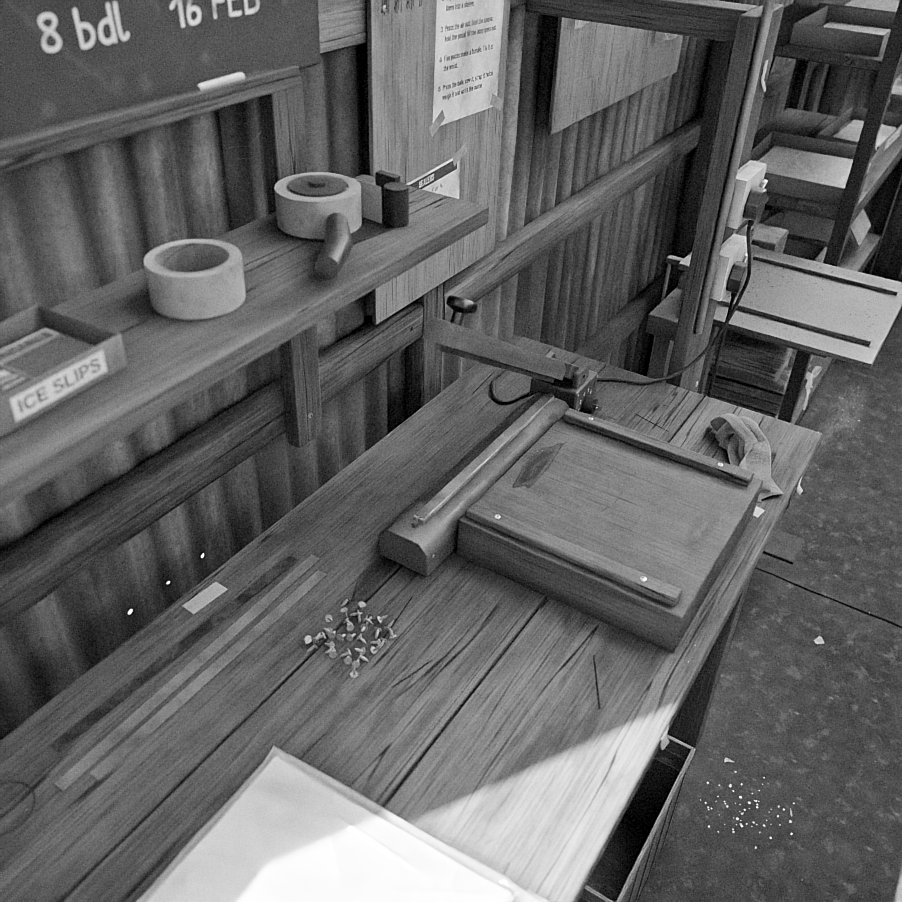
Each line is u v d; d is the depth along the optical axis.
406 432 1.579
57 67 0.853
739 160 1.514
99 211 1.076
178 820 0.965
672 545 1.252
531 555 1.234
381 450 1.532
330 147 1.399
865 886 1.817
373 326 1.599
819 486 2.909
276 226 1.154
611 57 1.985
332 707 1.093
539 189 2.054
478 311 2.002
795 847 1.881
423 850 0.905
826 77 4.091
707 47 2.715
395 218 1.151
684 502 1.331
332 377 1.499
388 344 1.617
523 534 1.239
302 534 1.349
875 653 2.330
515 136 1.865
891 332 3.813
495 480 1.389
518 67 1.783
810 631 2.385
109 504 1.174
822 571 2.578
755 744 2.087
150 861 0.927
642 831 1.894
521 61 1.816
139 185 1.117
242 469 1.471
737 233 2.127
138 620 1.391
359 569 1.292
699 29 1.477
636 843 1.871
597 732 1.077
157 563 1.380
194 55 0.984
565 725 1.083
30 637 1.213
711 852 1.865
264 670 1.136
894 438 3.152
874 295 2.084
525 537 1.238
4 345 0.858
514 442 1.458
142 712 1.076
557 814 0.987
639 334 3.123
